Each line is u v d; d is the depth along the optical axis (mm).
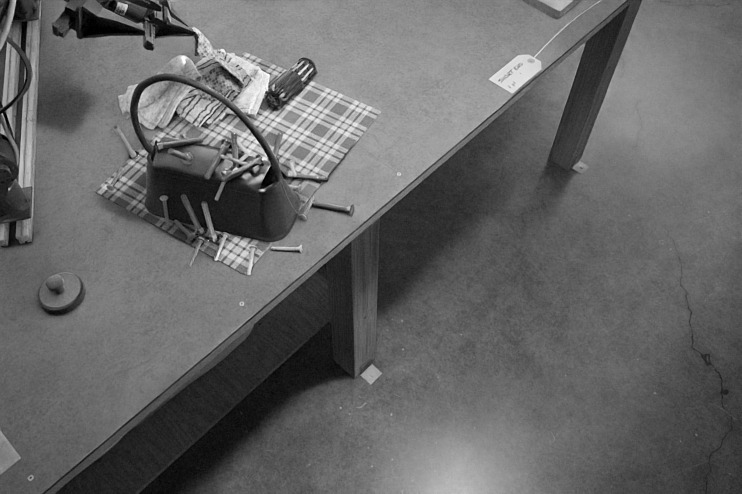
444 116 1341
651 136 2555
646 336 2074
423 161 1273
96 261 1139
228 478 1820
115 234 1171
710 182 2428
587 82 2150
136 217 1192
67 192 1223
